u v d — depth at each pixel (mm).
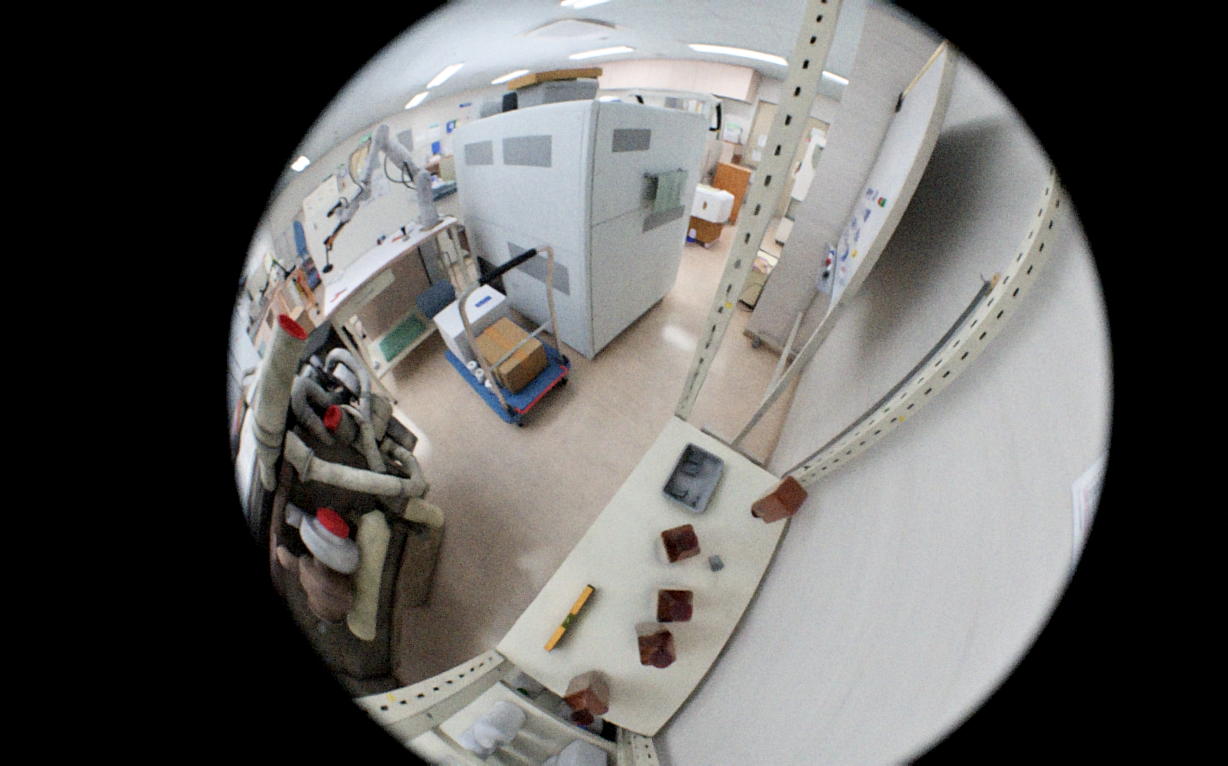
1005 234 175
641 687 379
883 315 799
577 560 550
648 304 1808
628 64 2454
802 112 202
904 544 276
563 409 1391
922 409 402
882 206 470
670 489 692
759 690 282
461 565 830
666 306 2005
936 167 485
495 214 1092
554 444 1274
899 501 348
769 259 2044
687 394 734
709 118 2987
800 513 706
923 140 219
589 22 803
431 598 674
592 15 680
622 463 1286
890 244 944
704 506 648
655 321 1889
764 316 1776
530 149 726
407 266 1166
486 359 1110
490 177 915
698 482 715
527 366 1174
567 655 401
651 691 374
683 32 1139
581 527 1078
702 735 239
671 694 373
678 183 1118
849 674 175
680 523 647
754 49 1268
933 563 196
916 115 245
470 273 1944
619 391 1516
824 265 897
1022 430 132
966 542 160
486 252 1382
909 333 567
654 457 740
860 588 302
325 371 415
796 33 639
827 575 410
